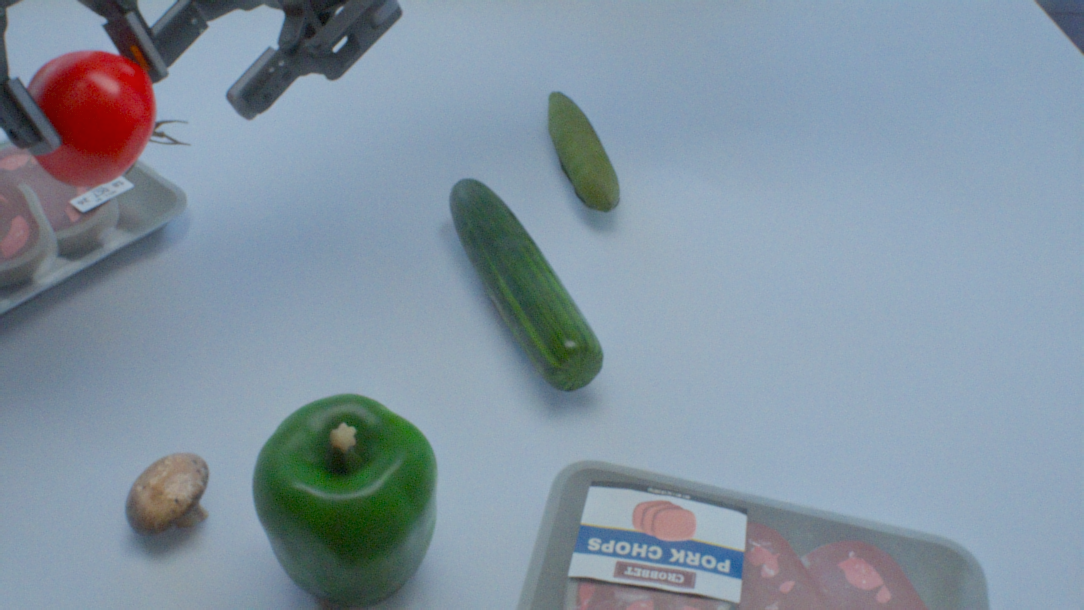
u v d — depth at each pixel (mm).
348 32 555
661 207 794
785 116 899
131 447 600
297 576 500
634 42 978
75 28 939
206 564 547
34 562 542
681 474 608
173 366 647
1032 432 648
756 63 963
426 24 981
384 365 658
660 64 951
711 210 795
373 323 685
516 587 547
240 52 925
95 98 511
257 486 479
